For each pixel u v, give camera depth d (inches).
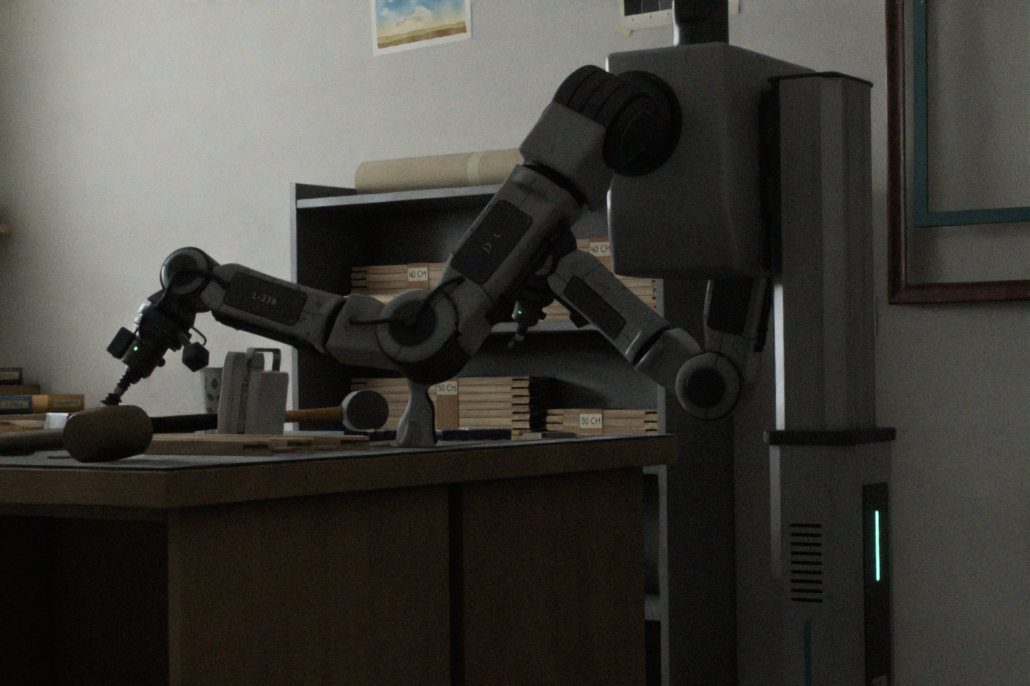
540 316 116.03
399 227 192.09
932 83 161.89
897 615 163.43
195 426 120.54
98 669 115.89
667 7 175.74
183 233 208.74
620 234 96.90
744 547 171.39
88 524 116.40
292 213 185.44
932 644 161.70
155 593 113.33
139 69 212.45
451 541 103.37
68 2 218.61
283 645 91.75
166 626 112.84
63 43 219.02
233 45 204.88
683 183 94.79
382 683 97.45
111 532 115.34
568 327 168.25
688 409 110.08
